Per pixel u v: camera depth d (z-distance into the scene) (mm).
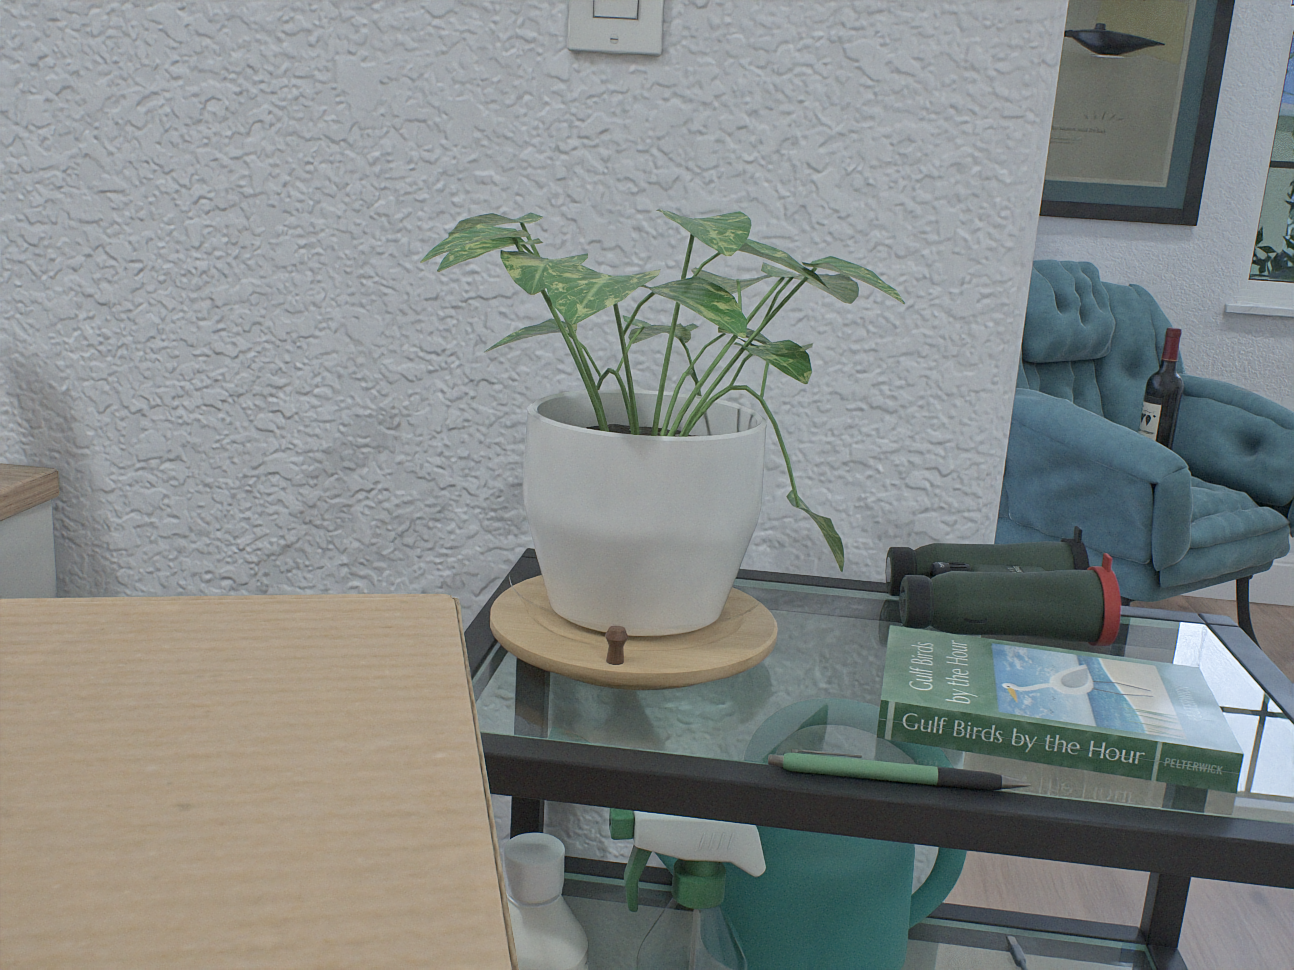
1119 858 632
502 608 806
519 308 985
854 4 899
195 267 1010
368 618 310
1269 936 1786
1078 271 2847
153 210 1003
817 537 1000
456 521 1036
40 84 989
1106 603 847
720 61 920
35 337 1042
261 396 1030
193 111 979
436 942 185
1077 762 687
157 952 178
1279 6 2934
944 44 898
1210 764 671
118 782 224
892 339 954
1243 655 874
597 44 923
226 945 181
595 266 969
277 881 197
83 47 977
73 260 1021
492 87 945
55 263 1024
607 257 966
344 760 237
